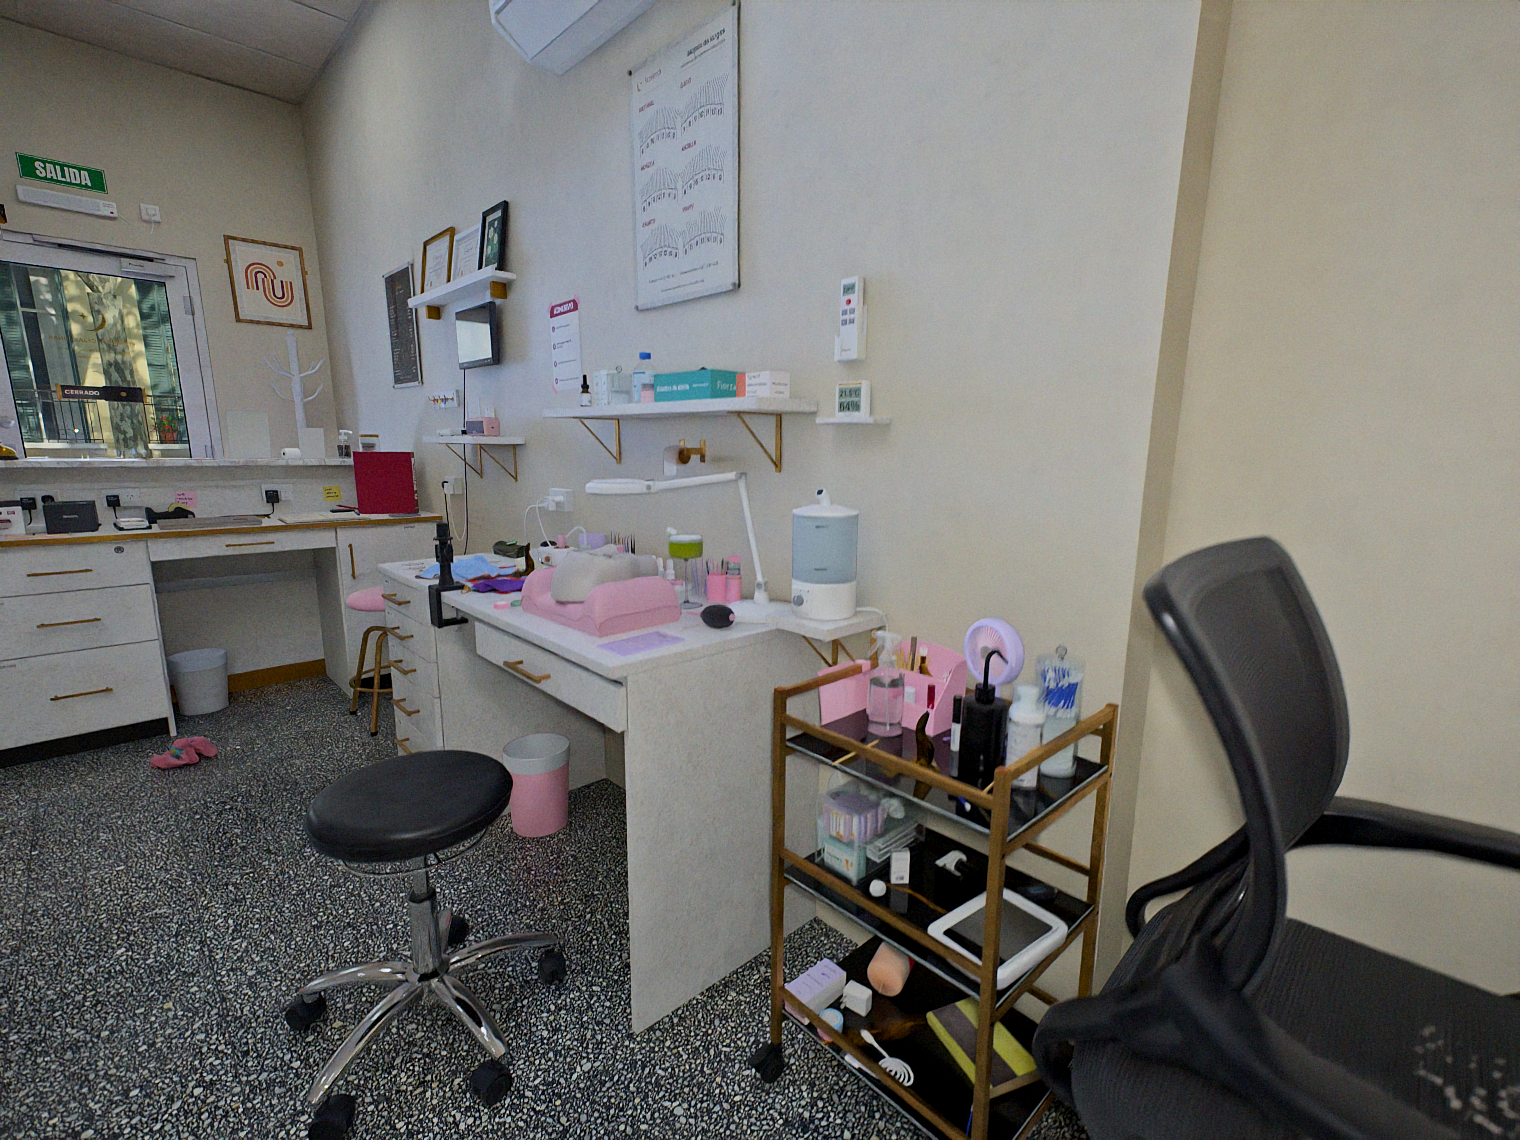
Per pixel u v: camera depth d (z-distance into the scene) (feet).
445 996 4.388
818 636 4.485
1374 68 3.096
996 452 4.122
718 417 5.895
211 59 12.128
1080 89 3.574
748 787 5.002
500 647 5.345
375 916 5.741
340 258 13.087
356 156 11.712
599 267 6.921
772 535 5.590
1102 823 3.790
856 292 4.620
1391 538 3.224
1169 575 1.962
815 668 5.319
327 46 11.620
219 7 10.674
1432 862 3.265
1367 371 3.216
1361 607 3.327
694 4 5.512
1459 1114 2.082
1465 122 2.925
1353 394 3.258
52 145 11.648
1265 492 3.538
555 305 7.626
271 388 13.950
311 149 13.513
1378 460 3.224
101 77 11.913
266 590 10.902
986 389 4.121
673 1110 4.104
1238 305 3.529
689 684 4.499
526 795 6.756
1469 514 3.040
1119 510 3.667
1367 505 3.269
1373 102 3.109
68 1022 4.750
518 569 6.911
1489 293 2.928
